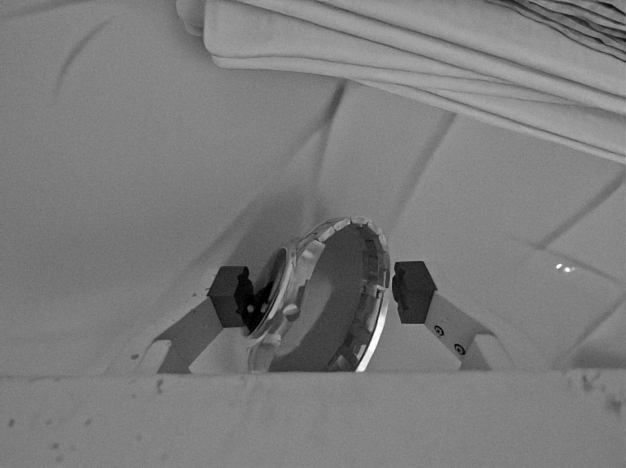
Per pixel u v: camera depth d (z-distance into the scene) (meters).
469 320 0.074
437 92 0.128
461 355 0.081
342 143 0.129
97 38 0.117
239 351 0.115
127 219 0.112
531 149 0.146
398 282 0.099
